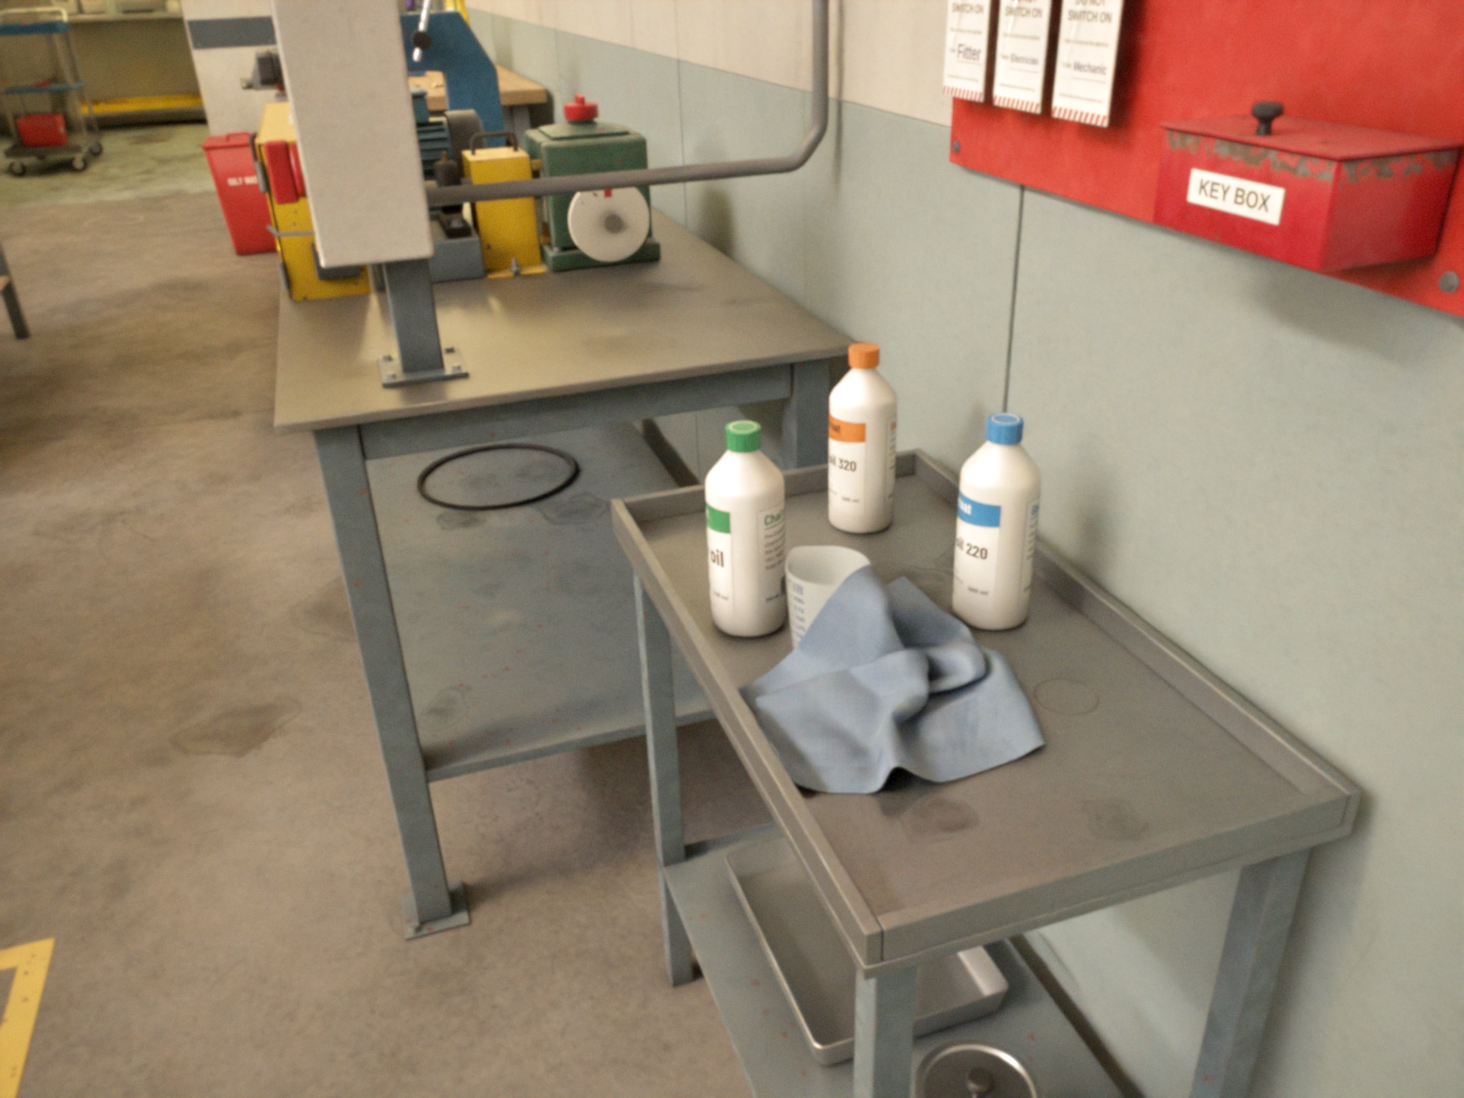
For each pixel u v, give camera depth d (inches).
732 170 55.49
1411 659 29.59
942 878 30.01
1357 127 27.27
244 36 267.83
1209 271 34.08
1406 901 31.17
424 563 81.63
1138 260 37.06
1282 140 25.96
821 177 60.09
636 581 49.66
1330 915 34.02
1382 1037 32.90
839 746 34.81
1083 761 34.07
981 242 46.06
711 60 73.44
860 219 56.46
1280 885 32.58
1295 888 32.89
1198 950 40.58
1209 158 27.80
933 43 46.87
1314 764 31.89
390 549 83.75
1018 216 43.31
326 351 58.30
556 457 98.05
